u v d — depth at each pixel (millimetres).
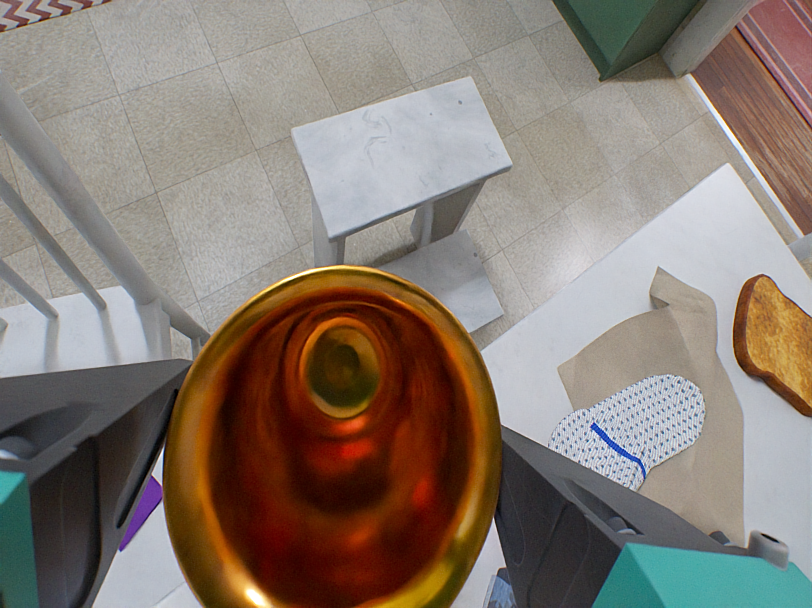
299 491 139
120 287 596
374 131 721
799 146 1813
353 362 187
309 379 182
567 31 1693
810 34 2103
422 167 721
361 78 1384
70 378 78
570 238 1381
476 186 834
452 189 725
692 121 1701
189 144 1176
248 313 88
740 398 419
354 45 1419
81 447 59
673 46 1728
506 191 1379
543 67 1598
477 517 104
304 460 156
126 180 1105
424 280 936
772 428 417
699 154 1651
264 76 1300
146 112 1176
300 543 119
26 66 1137
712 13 1570
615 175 1513
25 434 60
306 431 174
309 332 179
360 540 126
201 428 92
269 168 1210
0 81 326
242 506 109
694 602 61
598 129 1564
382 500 139
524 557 94
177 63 1245
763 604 66
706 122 1720
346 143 701
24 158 371
